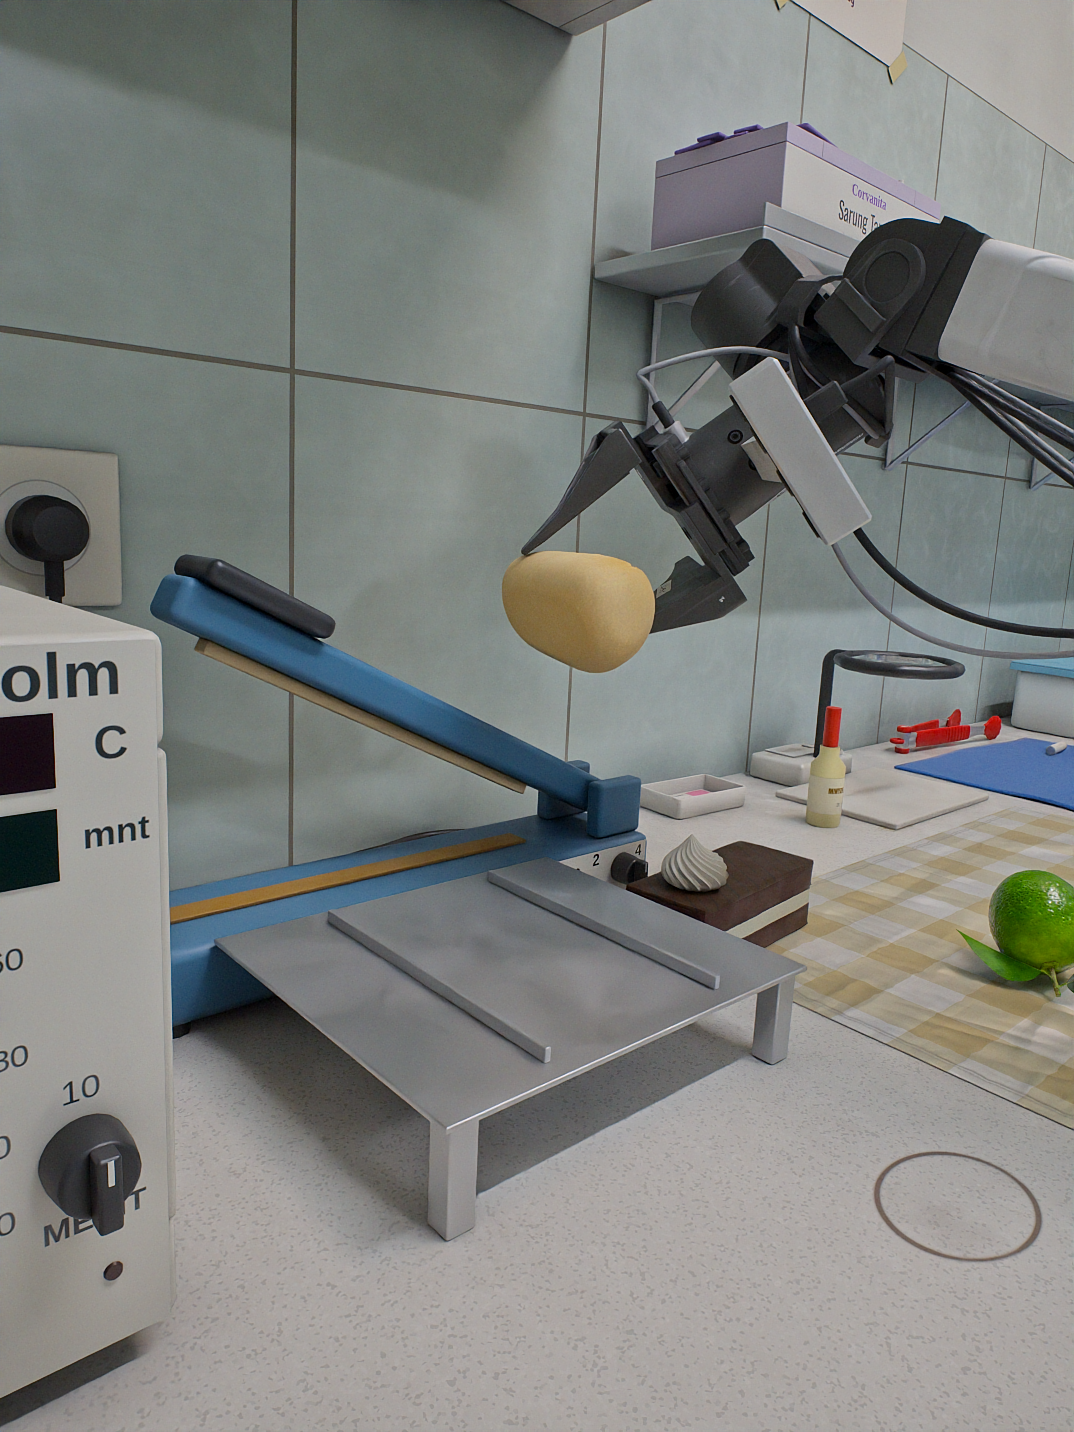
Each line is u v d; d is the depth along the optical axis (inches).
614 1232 13.19
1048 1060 18.06
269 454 24.01
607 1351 11.27
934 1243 13.25
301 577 25.11
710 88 31.82
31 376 20.33
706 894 21.02
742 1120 15.84
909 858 29.18
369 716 20.33
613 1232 13.19
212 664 23.92
